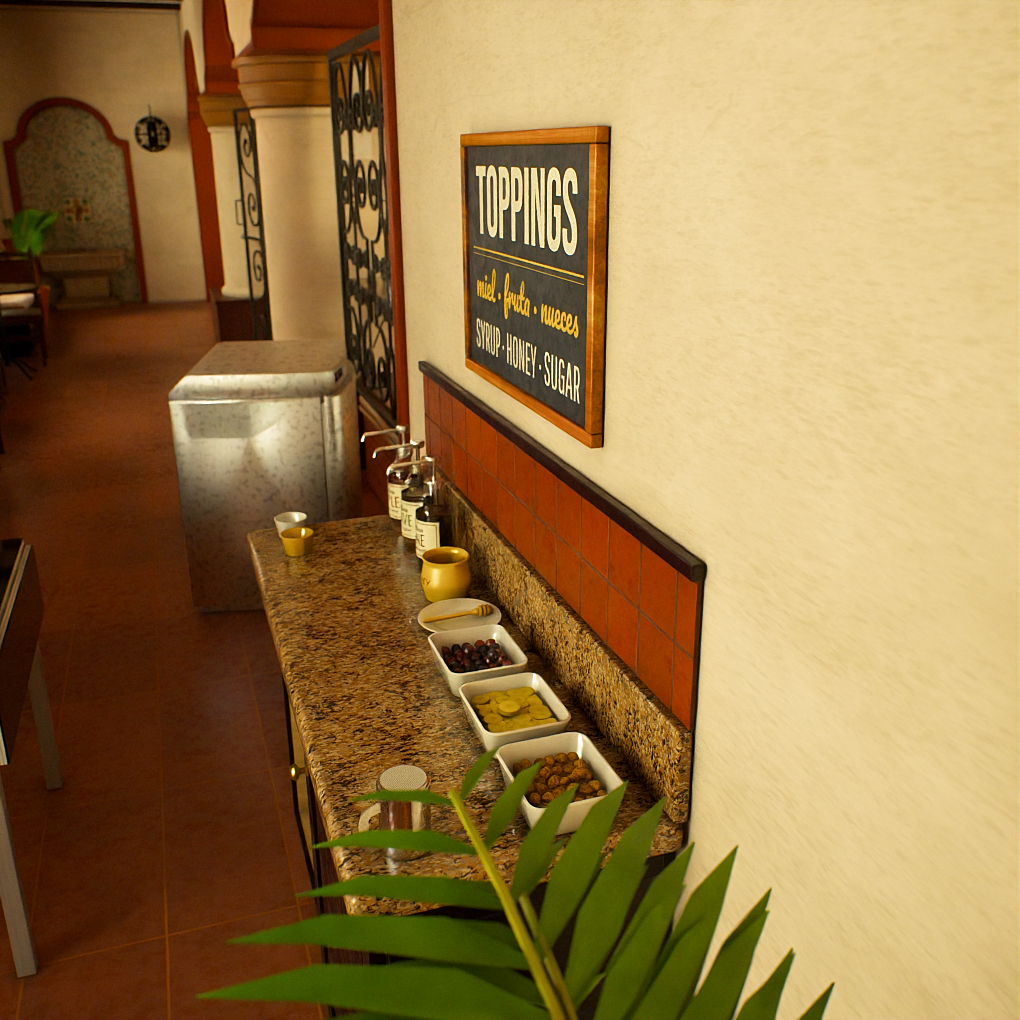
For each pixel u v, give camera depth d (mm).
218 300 9285
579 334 1501
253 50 5030
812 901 1104
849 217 916
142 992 2260
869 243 894
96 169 12259
